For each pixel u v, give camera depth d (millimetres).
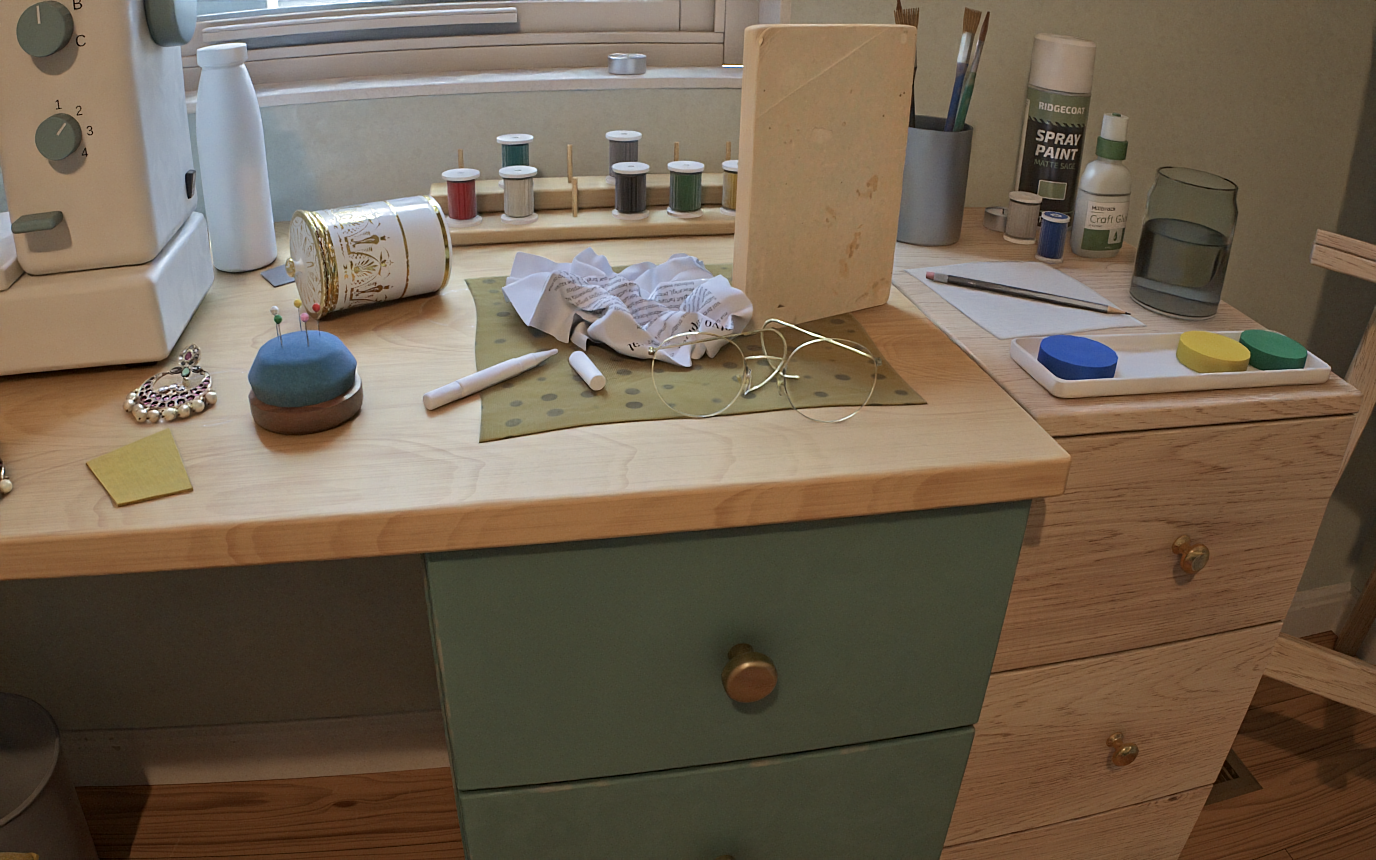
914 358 686
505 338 697
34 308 601
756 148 646
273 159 939
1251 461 698
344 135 943
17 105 552
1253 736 1378
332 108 929
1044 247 916
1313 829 1208
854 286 748
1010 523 600
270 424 566
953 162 908
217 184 777
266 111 916
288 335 577
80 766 1223
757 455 563
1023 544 688
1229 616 775
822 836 707
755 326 711
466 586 548
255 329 709
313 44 965
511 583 552
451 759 630
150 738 1227
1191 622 767
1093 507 685
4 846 869
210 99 747
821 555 583
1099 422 651
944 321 776
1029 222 958
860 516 575
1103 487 679
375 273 710
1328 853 1167
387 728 1285
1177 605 754
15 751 1048
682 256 778
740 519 546
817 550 581
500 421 589
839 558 587
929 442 581
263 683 1229
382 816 1248
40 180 578
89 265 615
